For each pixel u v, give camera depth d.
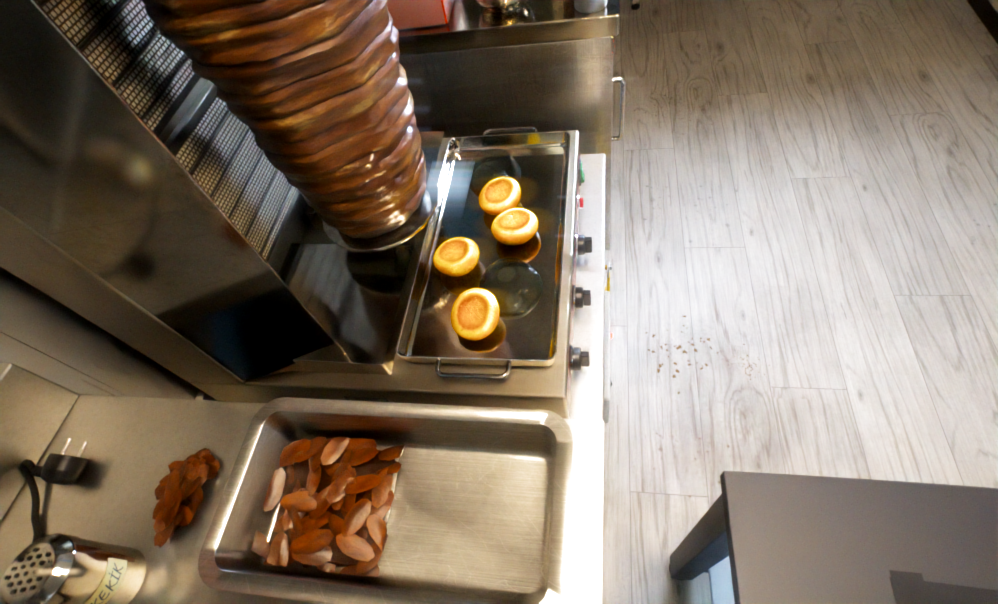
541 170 0.917
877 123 1.846
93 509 0.560
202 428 0.595
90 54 0.521
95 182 0.450
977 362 1.335
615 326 1.562
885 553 0.557
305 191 0.663
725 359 1.448
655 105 2.093
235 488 0.478
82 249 0.511
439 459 0.526
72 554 0.444
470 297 0.731
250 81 0.510
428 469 0.522
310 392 0.766
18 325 0.599
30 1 0.334
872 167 1.740
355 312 0.766
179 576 0.506
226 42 0.476
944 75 1.923
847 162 1.770
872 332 1.423
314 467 0.519
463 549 0.475
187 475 0.550
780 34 2.219
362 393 0.745
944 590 0.533
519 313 0.757
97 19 0.528
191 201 0.480
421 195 0.749
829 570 0.556
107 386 0.704
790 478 0.612
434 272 0.826
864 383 1.350
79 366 0.667
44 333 0.626
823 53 2.105
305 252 0.842
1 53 0.357
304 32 0.485
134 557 0.506
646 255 1.689
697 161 1.884
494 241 0.842
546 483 0.496
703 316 1.533
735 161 1.855
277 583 0.426
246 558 0.481
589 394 0.798
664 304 1.577
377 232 0.745
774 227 1.669
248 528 0.486
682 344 1.494
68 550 0.445
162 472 0.572
